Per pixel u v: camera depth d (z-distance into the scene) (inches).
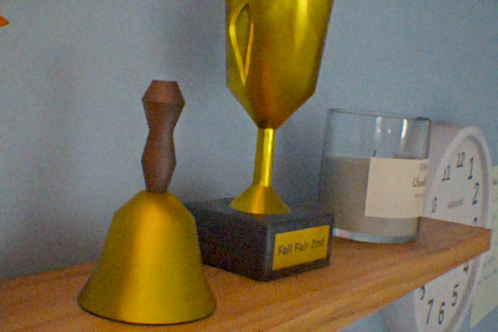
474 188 38.92
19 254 15.81
